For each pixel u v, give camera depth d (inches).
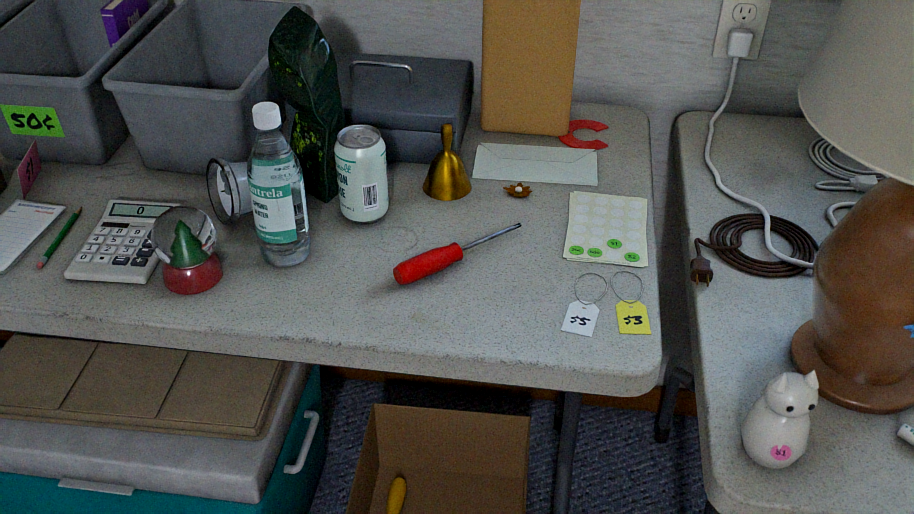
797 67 53.27
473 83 57.16
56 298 40.87
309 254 43.49
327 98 44.11
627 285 41.66
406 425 65.42
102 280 41.58
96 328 40.23
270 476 53.48
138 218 44.83
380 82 50.71
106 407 53.41
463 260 43.13
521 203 46.97
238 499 51.86
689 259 43.54
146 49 49.25
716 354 38.04
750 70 53.83
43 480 53.94
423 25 55.12
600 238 44.42
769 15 51.53
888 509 31.83
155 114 46.44
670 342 68.85
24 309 40.37
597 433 71.67
